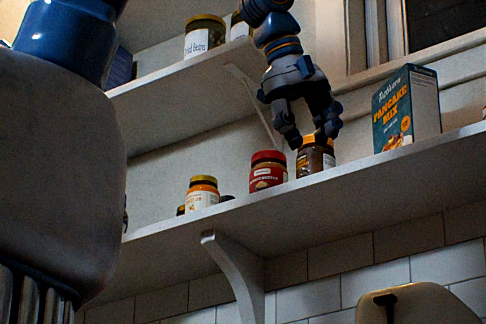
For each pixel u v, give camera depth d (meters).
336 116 1.676
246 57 2.342
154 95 2.476
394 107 2.103
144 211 2.621
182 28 2.789
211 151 2.572
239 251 2.253
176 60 2.782
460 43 2.237
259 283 2.285
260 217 2.155
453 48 2.244
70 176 1.386
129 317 2.493
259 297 2.270
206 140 2.598
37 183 1.334
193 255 2.313
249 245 2.266
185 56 2.493
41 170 1.346
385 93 2.151
